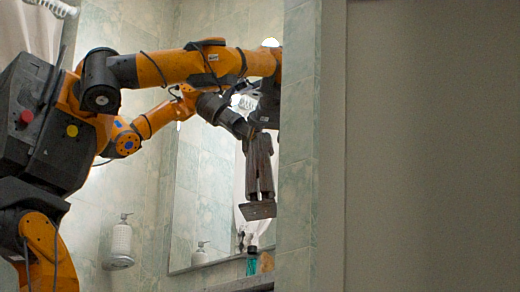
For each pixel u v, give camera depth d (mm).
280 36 3615
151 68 2384
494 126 963
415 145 973
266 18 3698
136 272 3718
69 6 3726
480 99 975
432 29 1009
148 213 3819
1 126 2412
